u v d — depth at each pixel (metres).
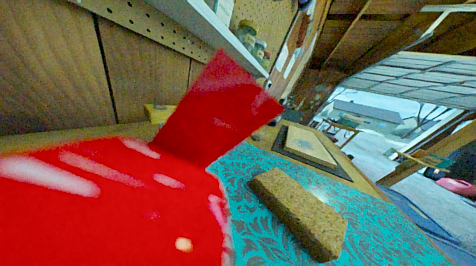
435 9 1.120
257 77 0.613
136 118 0.291
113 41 0.197
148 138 0.237
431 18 1.311
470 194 2.193
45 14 0.142
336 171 0.295
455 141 1.109
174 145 0.067
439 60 1.566
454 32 1.798
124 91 0.244
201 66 0.369
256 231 0.122
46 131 0.188
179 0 0.163
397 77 2.295
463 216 1.582
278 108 0.051
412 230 0.175
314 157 0.313
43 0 0.137
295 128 0.624
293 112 1.444
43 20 0.143
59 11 0.148
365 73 2.474
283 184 0.166
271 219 0.138
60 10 0.148
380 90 3.091
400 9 1.371
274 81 1.221
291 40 0.973
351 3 1.449
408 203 1.158
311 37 1.625
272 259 0.104
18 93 0.154
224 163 0.217
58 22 0.151
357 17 1.442
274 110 0.052
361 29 1.815
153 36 0.217
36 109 0.171
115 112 0.253
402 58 1.714
